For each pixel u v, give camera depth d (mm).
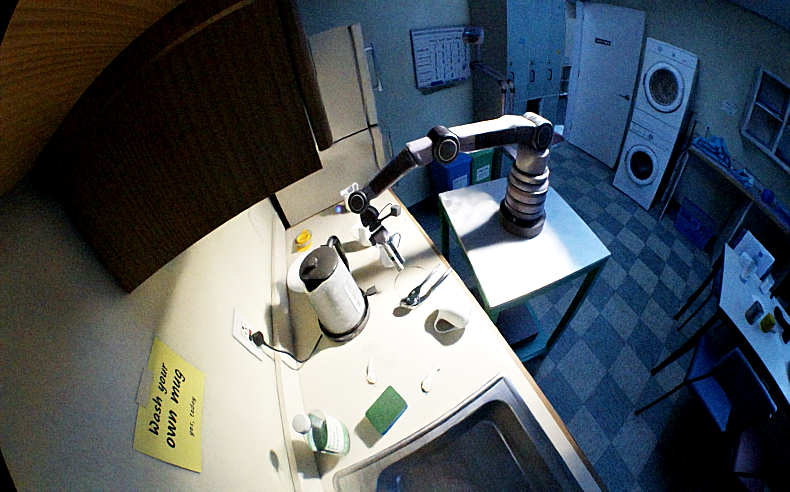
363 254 890
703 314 1002
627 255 1640
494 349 575
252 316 513
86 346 82
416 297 697
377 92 1659
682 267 1354
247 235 649
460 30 1602
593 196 2249
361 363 611
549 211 904
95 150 86
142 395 136
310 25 1173
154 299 210
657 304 1257
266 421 375
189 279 310
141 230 150
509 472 482
